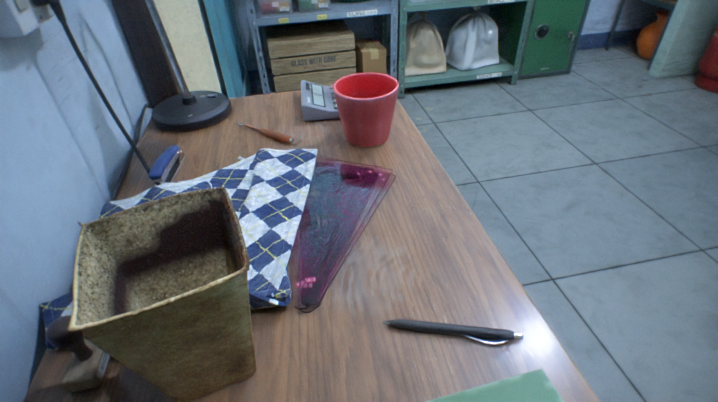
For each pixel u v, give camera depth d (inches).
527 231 62.85
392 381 14.43
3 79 17.18
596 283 54.44
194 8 65.03
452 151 82.01
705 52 98.29
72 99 22.44
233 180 24.42
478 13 102.55
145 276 14.14
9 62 17.73
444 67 103.69
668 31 101.38
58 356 15.71
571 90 102.78
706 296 52.14
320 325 16.37
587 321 49.89
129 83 31.01
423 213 21.61
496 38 104.14
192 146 28.17
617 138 83.60
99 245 12.87
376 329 16.13
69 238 20.12
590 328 49.12
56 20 22.07
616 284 54.18
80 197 21.70
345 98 24.68
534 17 99.56
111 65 28.26
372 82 27.72
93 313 10.80
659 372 44.52
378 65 97.74
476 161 78.81
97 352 14.96
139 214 13.23
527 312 16.49
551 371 14.50
